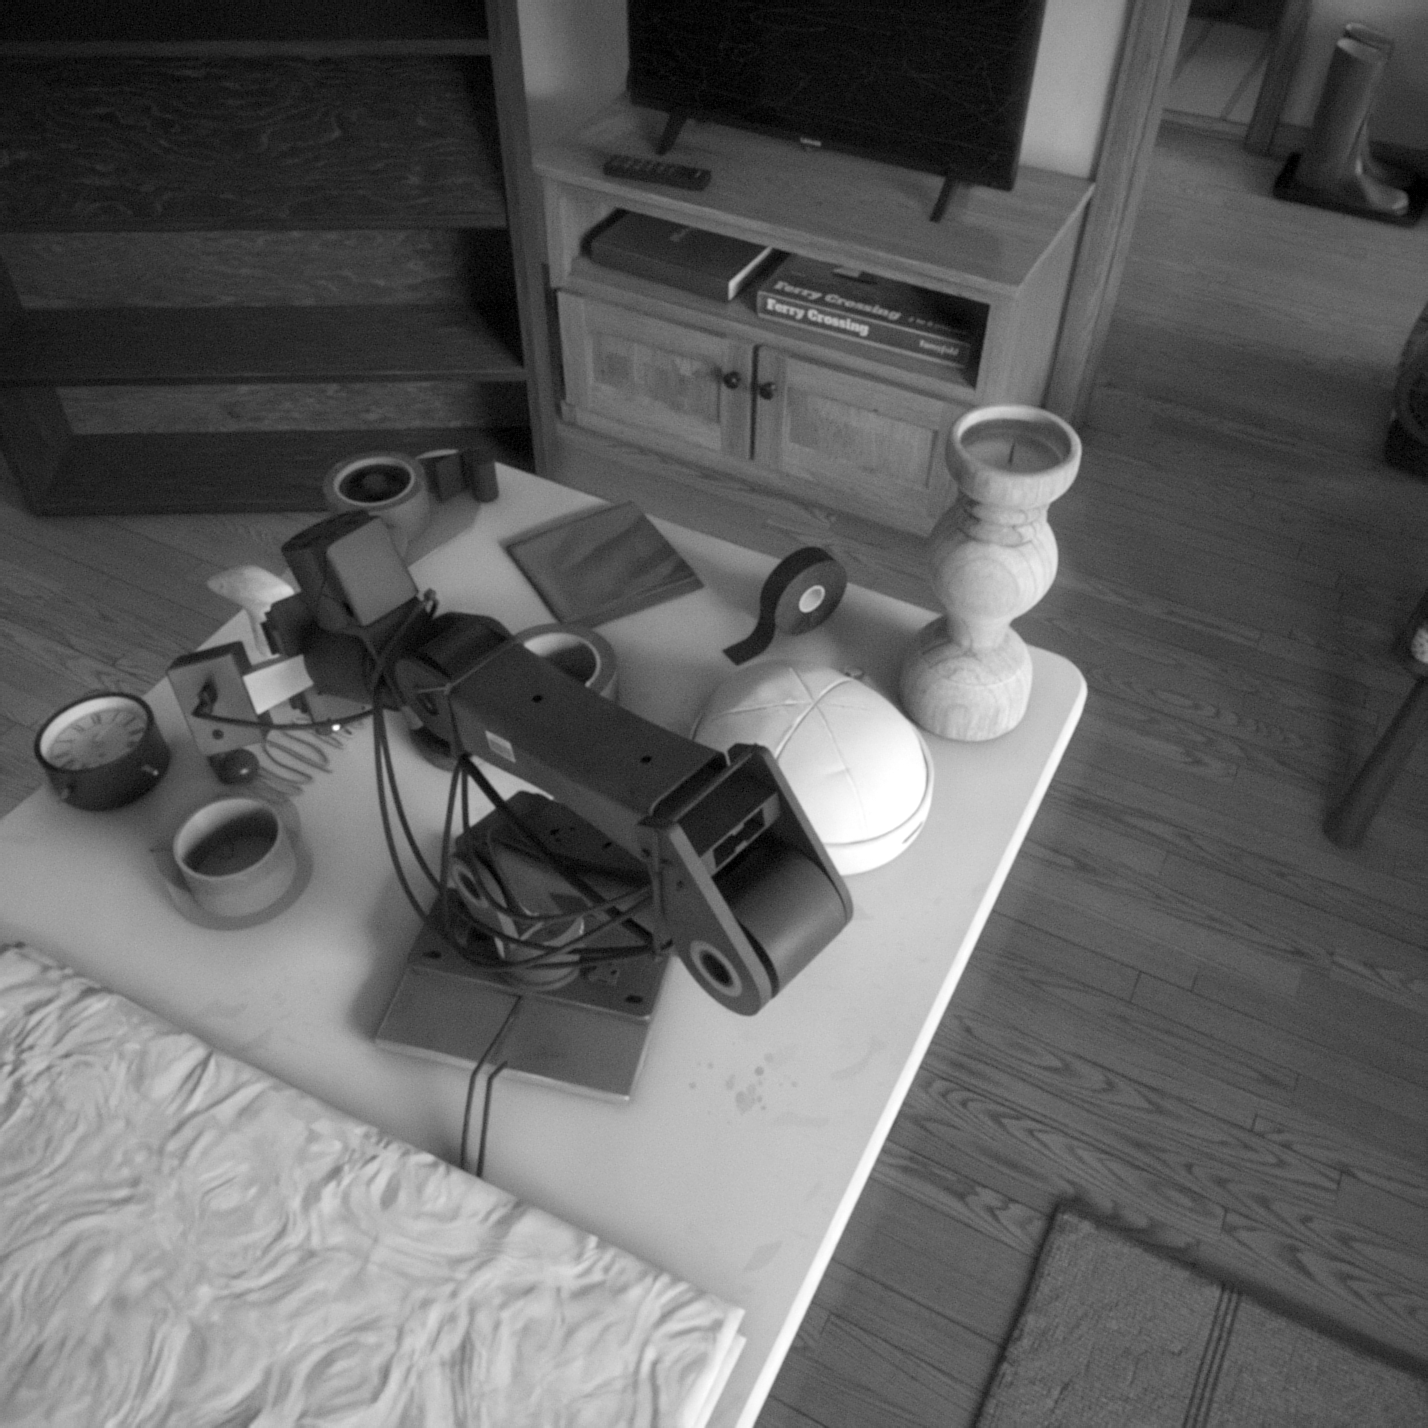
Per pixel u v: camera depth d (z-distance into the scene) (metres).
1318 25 3.453
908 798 1.063
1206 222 3.428
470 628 0.819
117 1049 0.939
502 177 2.151
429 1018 0.969
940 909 1.056
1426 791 2.116
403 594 0.847
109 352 2.390
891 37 2.135
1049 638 2.350
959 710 1.151
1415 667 1.771
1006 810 1.126
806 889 0.707
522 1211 0.863
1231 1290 1.570
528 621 1.281
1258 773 2.138
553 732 0.749
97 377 2.337
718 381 2.511
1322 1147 1.704
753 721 1.072
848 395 2.383
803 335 2.392
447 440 2.689
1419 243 3.363
